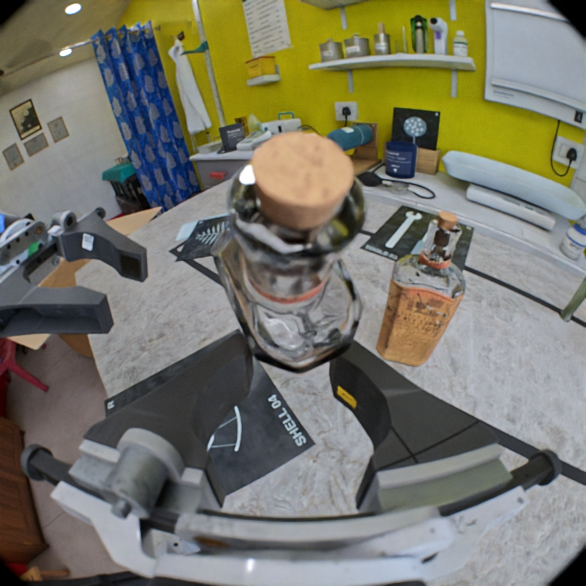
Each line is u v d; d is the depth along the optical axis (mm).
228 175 1079
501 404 200
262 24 789
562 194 463
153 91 1433
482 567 86
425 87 633
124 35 961
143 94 1357
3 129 1333
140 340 364
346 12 565
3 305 74
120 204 2922
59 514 595
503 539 98
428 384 245
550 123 385
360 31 606
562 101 283
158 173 1816
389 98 760
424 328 214
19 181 1845
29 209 2119
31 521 462
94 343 373
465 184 700
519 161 555
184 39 1102
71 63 1556
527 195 454
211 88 1328
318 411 249
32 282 122
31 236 111
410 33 506
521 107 410
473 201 592
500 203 516
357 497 55
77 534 542
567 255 358
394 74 671
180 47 1113
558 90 276
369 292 367
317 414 247
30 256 112
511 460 152
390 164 751
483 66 432
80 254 149
